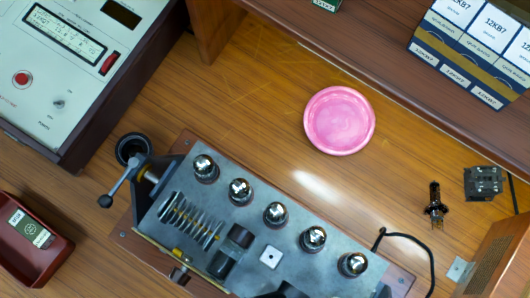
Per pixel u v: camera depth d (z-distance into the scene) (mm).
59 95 990
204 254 846
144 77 1072
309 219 857
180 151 1062
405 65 655
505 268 858
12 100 987
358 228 1053
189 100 1100
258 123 1092
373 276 841
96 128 1012
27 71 998
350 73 670
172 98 1101
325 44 659
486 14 563
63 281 1032
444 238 1051
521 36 559
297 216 857
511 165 635
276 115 1095
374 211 1060
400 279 1015
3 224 1049
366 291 836
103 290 1029
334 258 845
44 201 1060
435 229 1054
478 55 576
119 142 1032
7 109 984
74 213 1056
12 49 1006
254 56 1118
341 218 1057
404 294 1013
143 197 939
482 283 910
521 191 1069
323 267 843
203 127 1090
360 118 1086
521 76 559
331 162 1078
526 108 645
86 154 1037
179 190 820
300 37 664
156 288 1030
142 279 1033
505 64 560
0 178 1068
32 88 992
